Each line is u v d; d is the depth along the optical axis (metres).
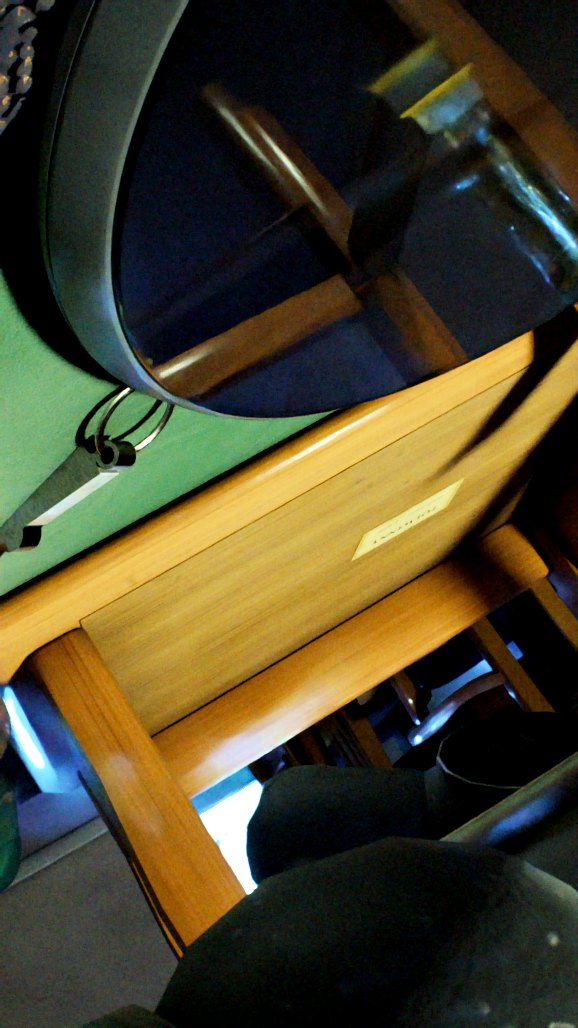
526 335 0.501
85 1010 4.778
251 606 0.580
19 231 0.269
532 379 0.529
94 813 5.003
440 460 0.554
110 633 0.490
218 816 7.749
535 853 0.051
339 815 0.096
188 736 0.698
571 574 0.735
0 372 0.315
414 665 2.908
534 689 1.953
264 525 0.486
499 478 0.652
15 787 0.520
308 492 0.483
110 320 0.271
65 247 0.250
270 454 0.470
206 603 0.532
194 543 0.464
